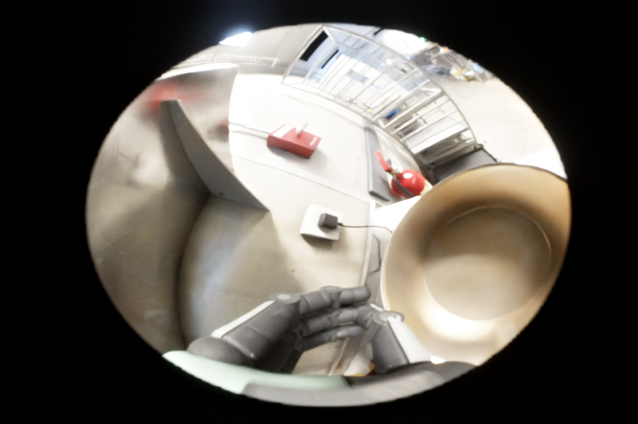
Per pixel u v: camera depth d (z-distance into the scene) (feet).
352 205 1.280
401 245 0.489
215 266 0.558
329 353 0.547
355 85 4.081
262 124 1.072
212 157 0.313
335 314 0.202
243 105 1.010
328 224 0.846
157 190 0.204
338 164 1.408
